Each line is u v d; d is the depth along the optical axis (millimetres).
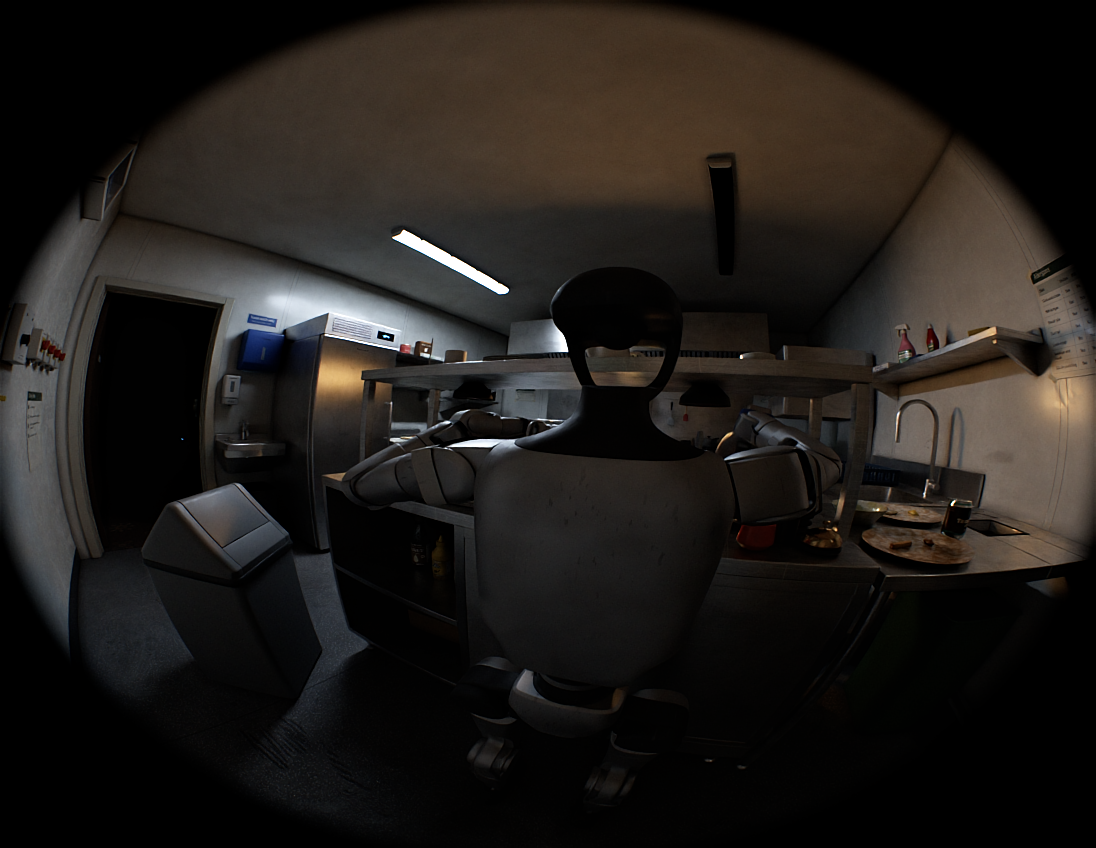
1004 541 321
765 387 696
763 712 399
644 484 224
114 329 2479
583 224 1665
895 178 610
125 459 3007
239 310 1657
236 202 1014
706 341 2730
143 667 367
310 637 837
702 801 285
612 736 307
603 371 682
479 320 3896
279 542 803
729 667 450
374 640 906
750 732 397
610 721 245
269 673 557
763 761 393
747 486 227
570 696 265
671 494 217
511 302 3208
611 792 246
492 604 268
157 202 699
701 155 908
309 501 1806
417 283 2660
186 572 507
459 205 1462
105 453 2823
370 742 488
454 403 3580
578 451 246
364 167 1011
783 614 424
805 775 276
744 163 895
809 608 406
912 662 394
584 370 334
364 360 2032
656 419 3898
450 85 551
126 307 2245
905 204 743
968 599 458
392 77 456
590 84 562
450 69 462
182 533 513
